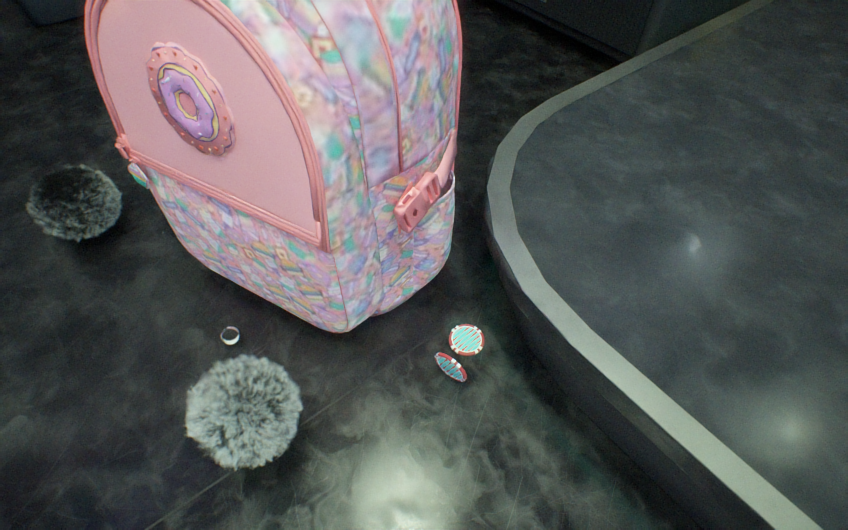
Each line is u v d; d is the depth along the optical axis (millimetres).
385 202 424
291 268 448
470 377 510
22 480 439
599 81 667
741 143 580
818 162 558
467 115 821
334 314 477
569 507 429
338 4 304
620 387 374
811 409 364
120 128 449
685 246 471
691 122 608
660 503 431
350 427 475
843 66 703
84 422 475
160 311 560
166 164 447
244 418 394
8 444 460
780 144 580
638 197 516
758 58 717
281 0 301
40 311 559
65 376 506
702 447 345
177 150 421
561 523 420
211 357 523
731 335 406
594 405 462
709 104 635
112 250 621
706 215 500
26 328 544
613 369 384
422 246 499
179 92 363
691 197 517
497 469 450
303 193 368
